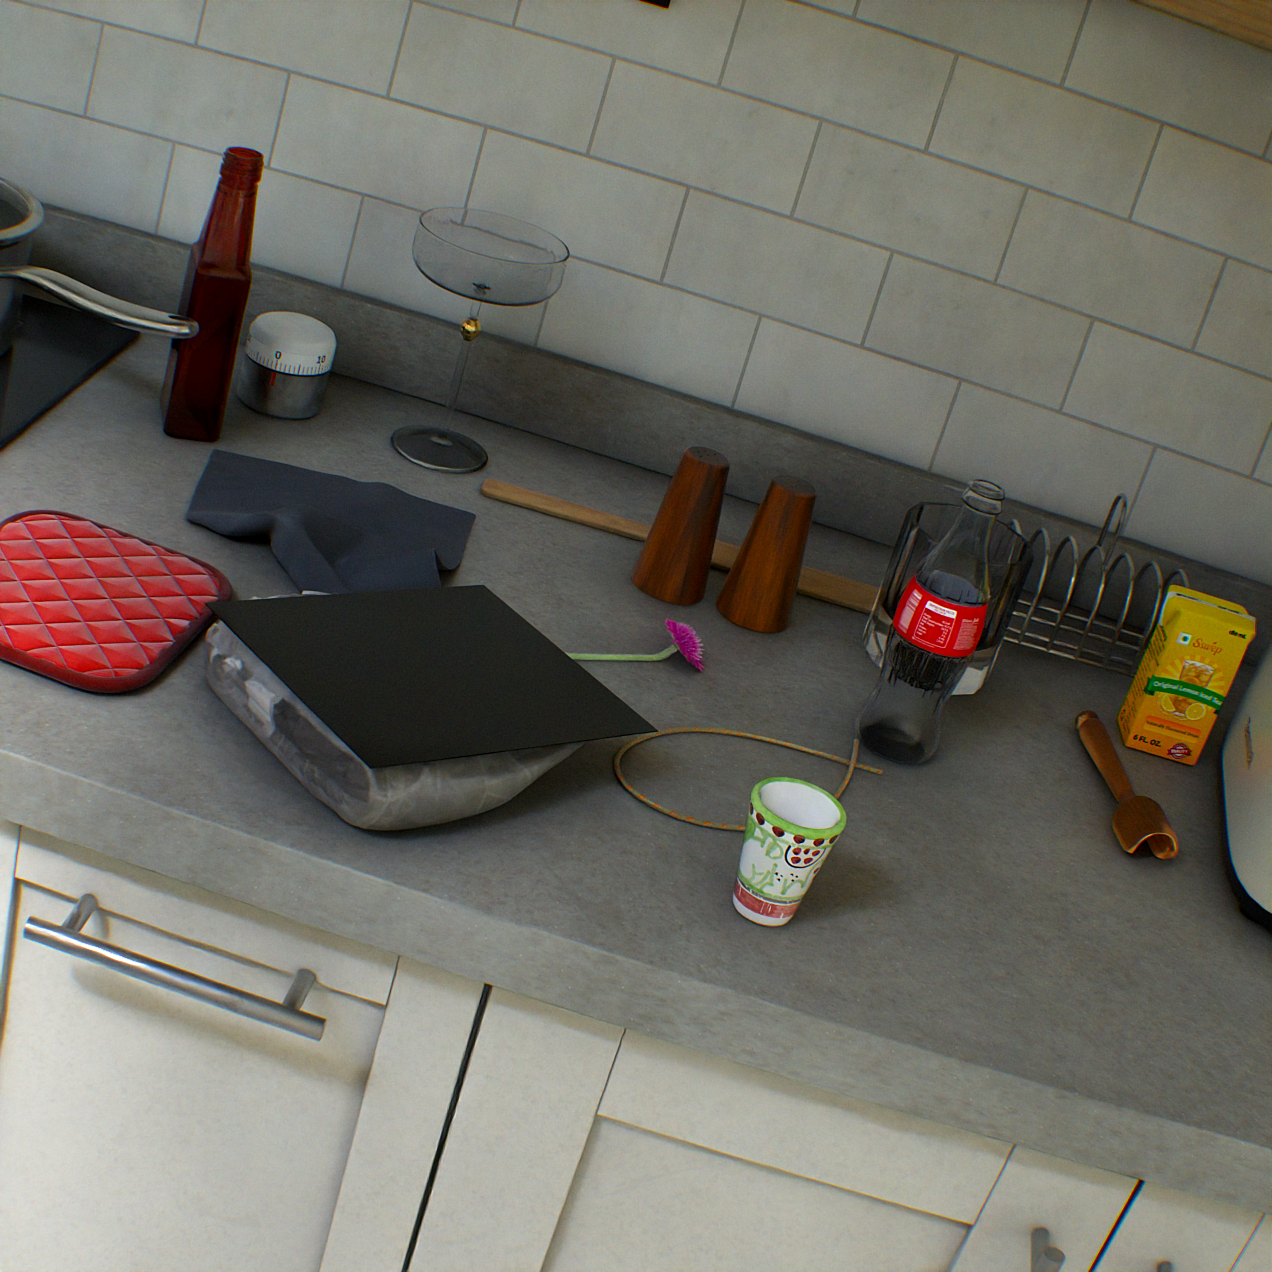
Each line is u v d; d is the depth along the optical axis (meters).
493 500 1.427
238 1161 1.135
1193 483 1.501
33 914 1.085
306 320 1.457
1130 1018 1.073
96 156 1.519
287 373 1.436
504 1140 1.089
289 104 1.482
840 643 1.377
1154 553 1.516
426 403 1.547
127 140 1.511
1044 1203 1.056
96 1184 1.161
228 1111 1.121
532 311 1.523
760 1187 1.087
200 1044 1.104
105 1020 1.108
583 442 1.546
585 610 1.319
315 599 1.140
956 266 1.462
